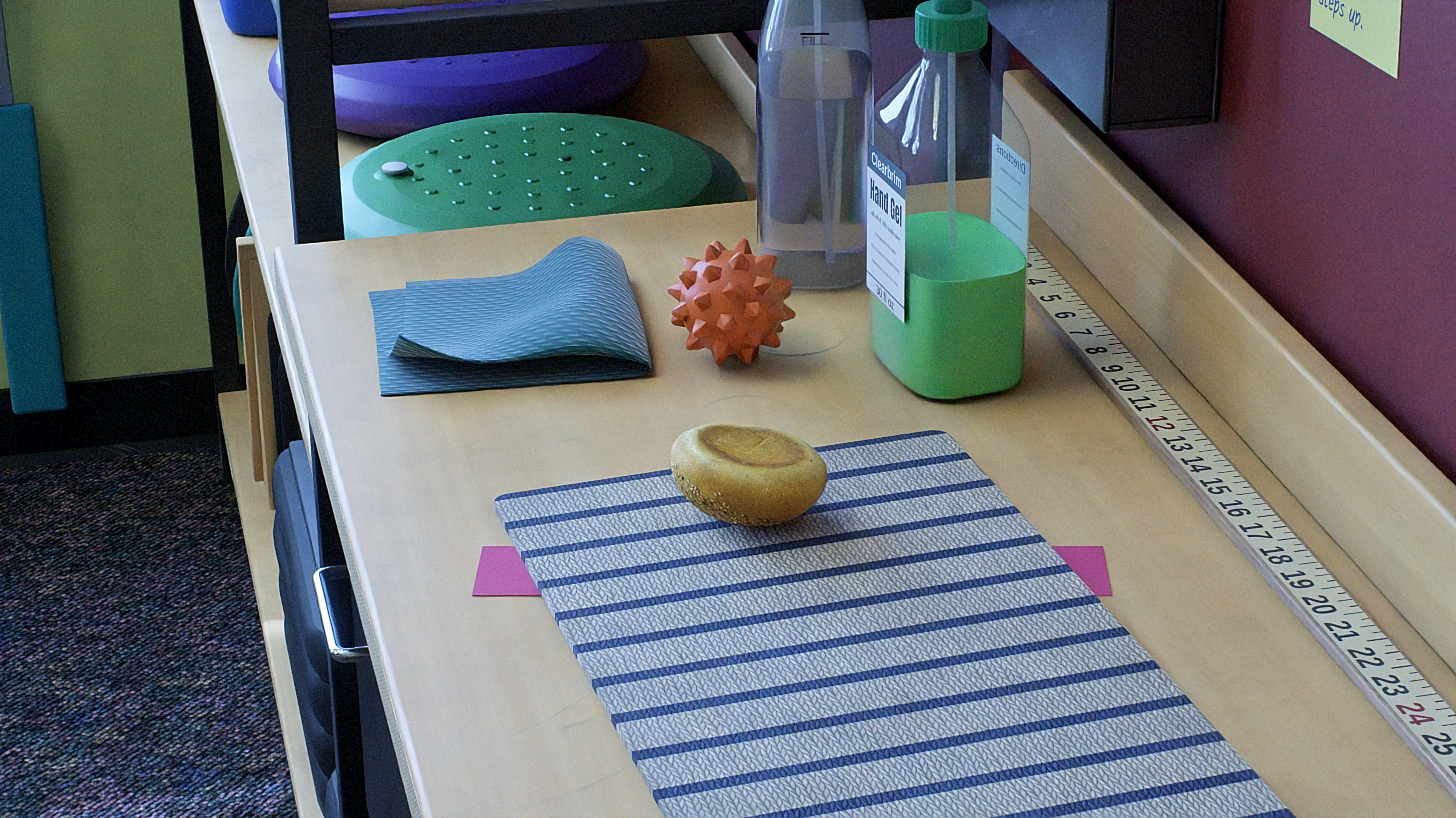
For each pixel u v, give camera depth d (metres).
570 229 1.850
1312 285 1.523
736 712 1.316
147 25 3.454
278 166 2.536
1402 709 1.306
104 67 3.462
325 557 2.004
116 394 3.625
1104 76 1.597
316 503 2.002
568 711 1.327
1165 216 1.664
